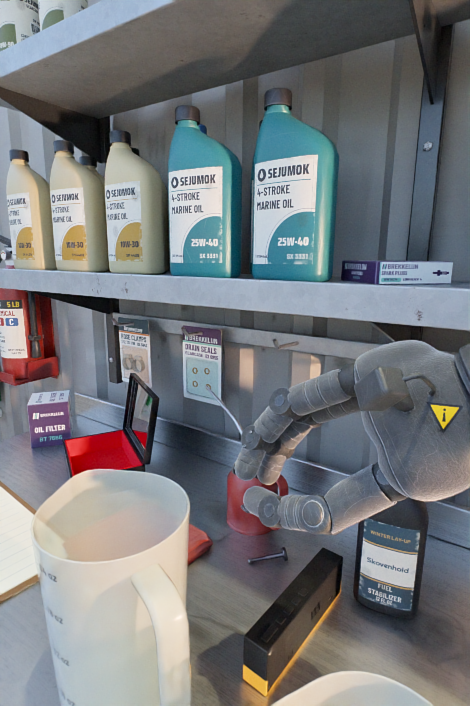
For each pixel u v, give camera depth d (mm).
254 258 556
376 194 661
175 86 734
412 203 595
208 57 626
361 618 487
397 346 298
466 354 259
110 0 519
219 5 496
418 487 259
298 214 501
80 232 742
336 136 678
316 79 661
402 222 626
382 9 502
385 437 273
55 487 757
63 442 843
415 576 468
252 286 474
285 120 502
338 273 717
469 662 435
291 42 580
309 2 489
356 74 647
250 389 859
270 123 512
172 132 836
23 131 1145
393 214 631
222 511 690
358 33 556
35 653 442
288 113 518
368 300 404
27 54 626
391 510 460
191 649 447
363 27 541
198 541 593
